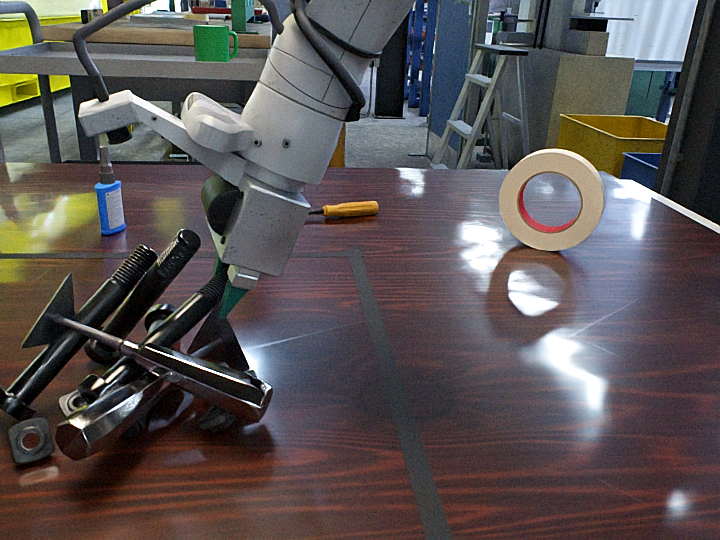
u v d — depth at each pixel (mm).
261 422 456
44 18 5430
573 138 3138
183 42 1727
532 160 776
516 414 479
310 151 450
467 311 637
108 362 512
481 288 690
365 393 496
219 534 360
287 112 437
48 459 410
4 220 823
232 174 463
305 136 443
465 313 633
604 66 3447
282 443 436
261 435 442
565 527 376
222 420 430
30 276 668
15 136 4460
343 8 411
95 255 727
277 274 478
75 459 375
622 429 467
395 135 5108
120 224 801
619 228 905
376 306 638
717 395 515
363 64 443
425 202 981
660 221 944
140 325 580
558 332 604
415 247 798
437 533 367
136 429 427
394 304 644
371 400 487
